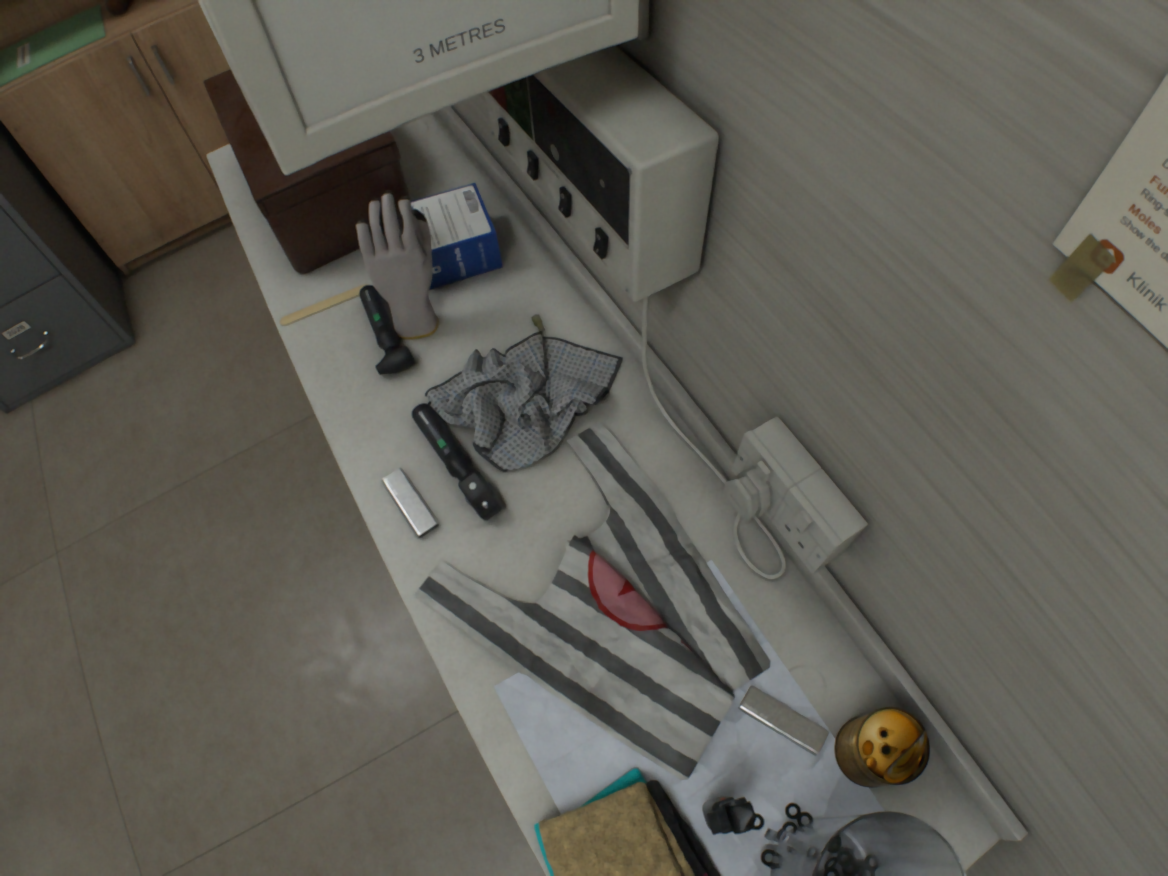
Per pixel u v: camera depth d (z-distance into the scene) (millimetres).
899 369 503
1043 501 431
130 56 1604
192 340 1969
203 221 2107
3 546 1664
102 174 1798
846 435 611
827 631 775
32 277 1622
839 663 758
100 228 1915
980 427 455
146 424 1834
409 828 1349
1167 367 310
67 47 1547
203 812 1360
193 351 1949
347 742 1432
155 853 1317
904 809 681
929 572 593
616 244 638
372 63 379
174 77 1715
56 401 1884
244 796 1378
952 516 528
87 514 1705
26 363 1793
